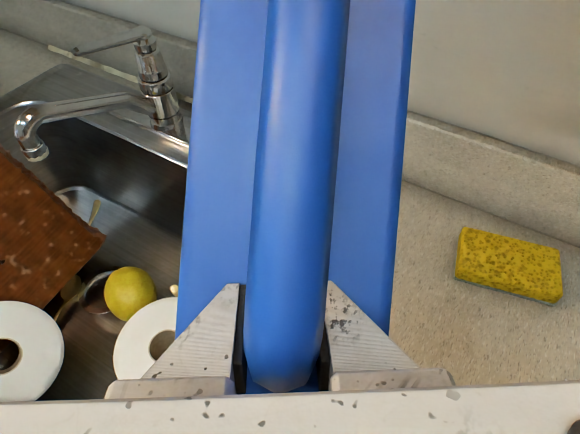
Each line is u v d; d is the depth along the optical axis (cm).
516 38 41.3
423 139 52.7
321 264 8.2
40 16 78.7
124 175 73.3
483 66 44.8
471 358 42.7
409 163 56.5
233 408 5.7
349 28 12.2
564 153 46.5
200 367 8.8
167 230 77.8
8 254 59.2
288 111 7.9
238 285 11.1
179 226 74.6
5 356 62.5
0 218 57.8
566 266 49.9
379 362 8.9
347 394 5.9
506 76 44.3
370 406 5.7
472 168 51.8
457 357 42.8
